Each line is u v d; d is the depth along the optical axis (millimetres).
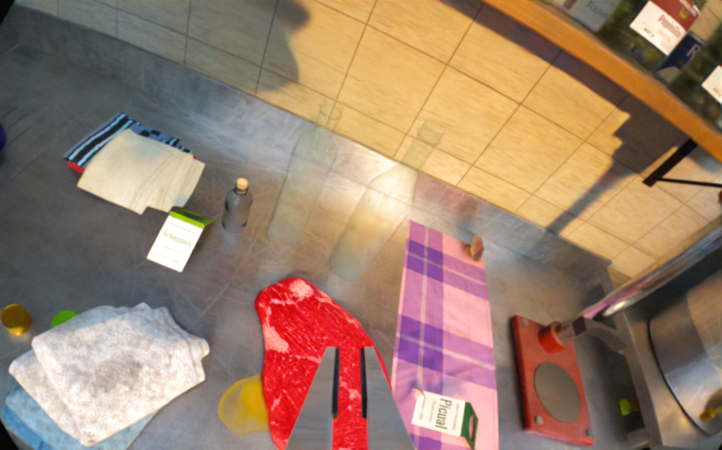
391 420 120
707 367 578
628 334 709
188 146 650
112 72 674
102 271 445
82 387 301
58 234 448
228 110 702
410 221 762
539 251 835
